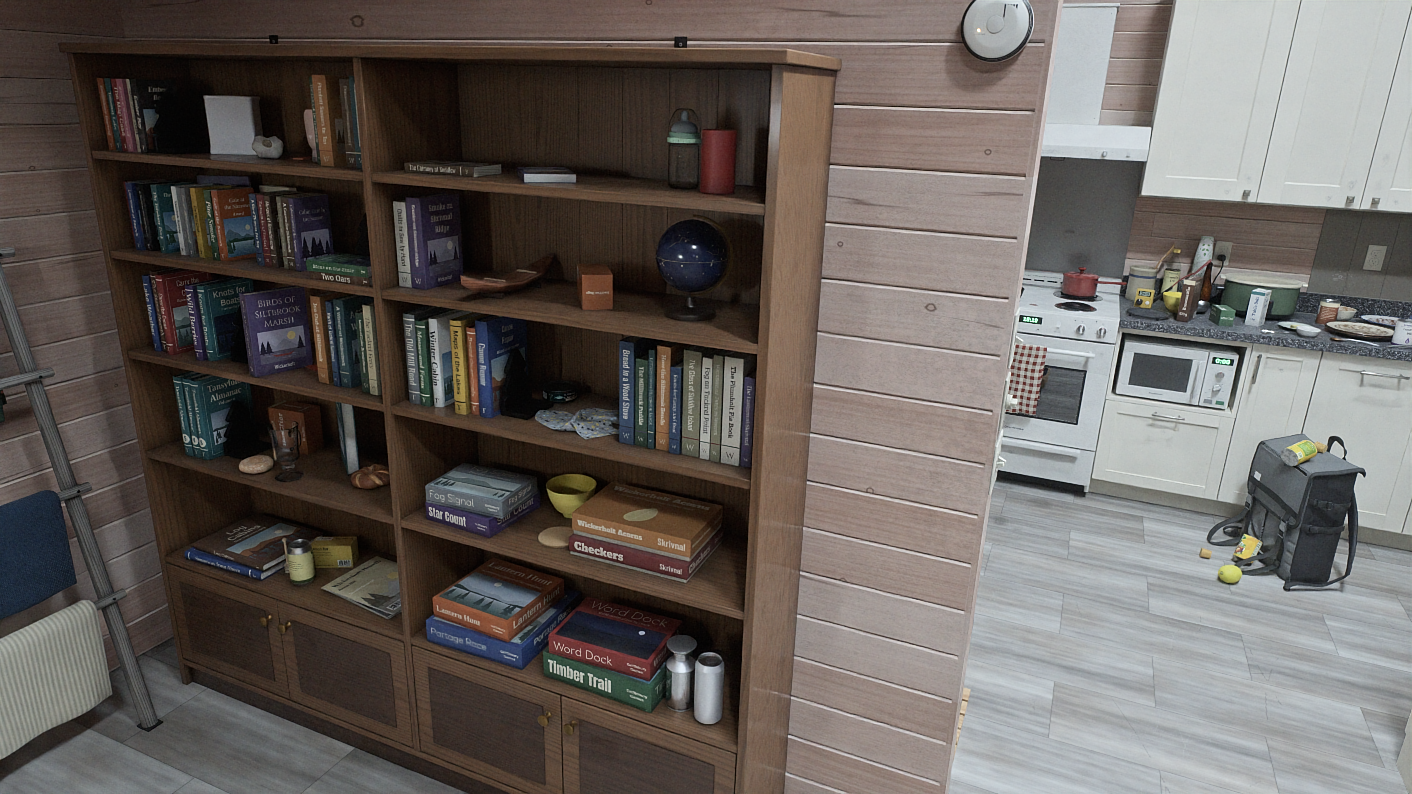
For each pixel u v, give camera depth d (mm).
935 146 1742
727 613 1858
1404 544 3907
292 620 2473
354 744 2547
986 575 3590
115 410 2721
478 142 2159
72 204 2515
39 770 2432
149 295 2405
